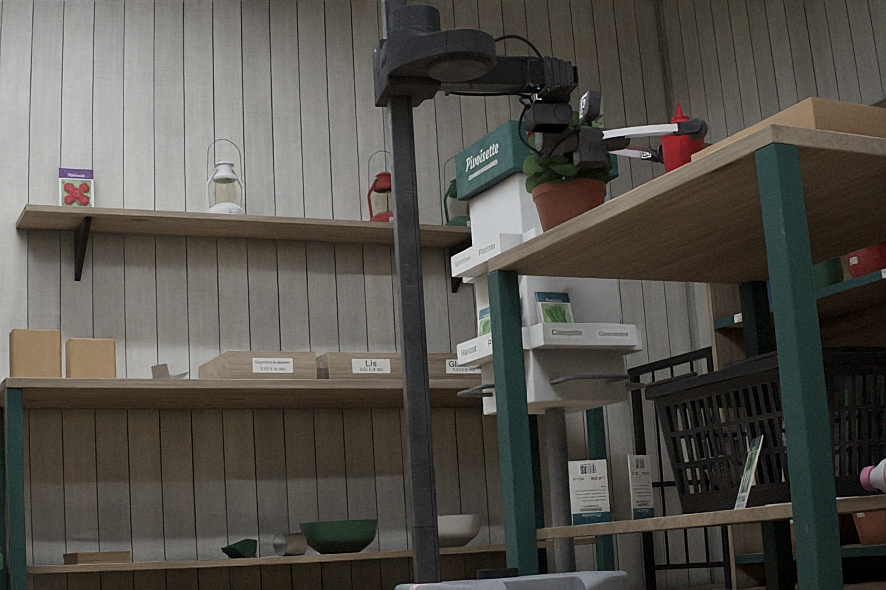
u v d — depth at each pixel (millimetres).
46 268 4297
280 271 4662
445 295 4929
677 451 2323
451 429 4830
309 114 4833
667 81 5602
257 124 4734
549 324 2722
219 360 4099
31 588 4067
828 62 4681
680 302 5397
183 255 4516
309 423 4596
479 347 2843
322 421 4618
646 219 2143
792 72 4864
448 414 4837
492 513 4834
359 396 4333
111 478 4255
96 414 4275
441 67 2110
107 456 4264
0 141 4308
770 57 4982
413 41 2105
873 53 4468
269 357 4081
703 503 2211
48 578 4097
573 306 2821
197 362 4463
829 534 1665
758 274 2661
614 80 5478
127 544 4233
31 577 4074
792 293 1716
